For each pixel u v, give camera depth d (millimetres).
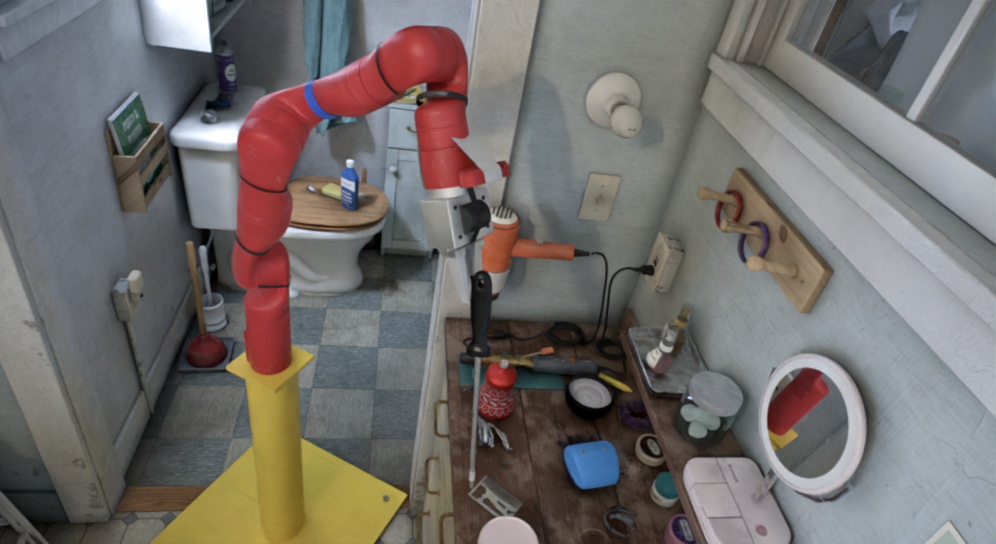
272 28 2523
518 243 1288
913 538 698
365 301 2729
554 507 1107
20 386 1422
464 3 2566
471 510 1072
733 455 1020
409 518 1945
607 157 1292
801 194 905
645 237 1433
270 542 1788
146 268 1978
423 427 1702
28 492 1662
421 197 2840
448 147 800
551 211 1354
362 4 2515
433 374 1581
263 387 1390
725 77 1111
